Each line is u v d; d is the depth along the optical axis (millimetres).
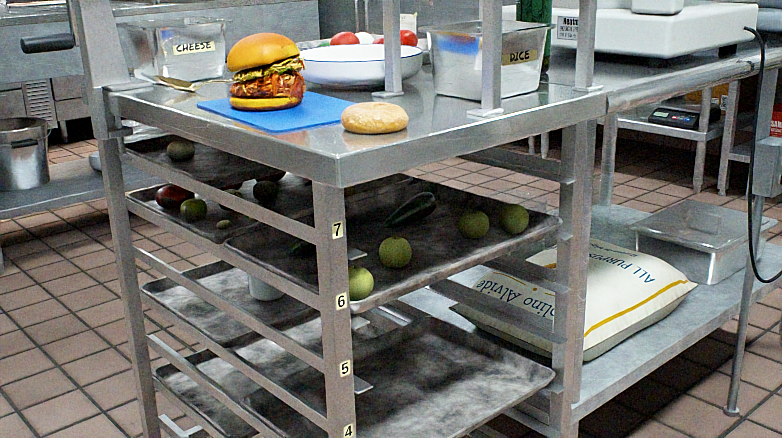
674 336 1706
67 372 2187
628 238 2263
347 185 900
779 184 1678
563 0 1527
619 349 1659
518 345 1655
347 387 1021
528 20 1331
